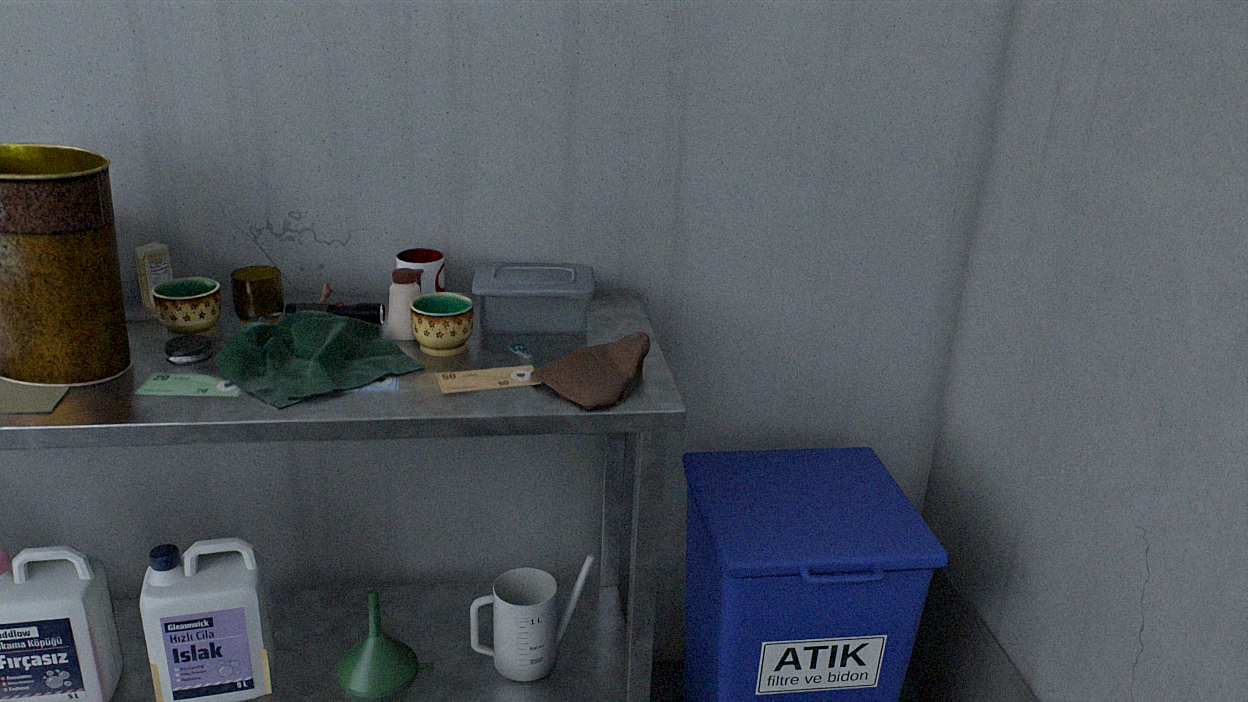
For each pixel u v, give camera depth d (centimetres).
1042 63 173.4
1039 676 177.5
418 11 168.5
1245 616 129.4
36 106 166.2
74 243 138.3
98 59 164.7
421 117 175.3
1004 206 186.6
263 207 177.7
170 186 174.1
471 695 178.8
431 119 175.7
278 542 204.4
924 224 196.3
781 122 184.4
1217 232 133.2
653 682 223.5
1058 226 169.4
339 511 203.5
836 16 178.2
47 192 134.3
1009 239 185.1
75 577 167.5
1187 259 138.9
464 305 165.2
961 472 205.0
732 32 176.9
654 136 182.2
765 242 193.2
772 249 194.0
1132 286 150.6
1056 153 169.7
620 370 155.7
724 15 175.5
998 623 191.3
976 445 198.6
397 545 208.5
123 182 172.8
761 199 189.7
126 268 178.6
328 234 181.1
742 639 169.8
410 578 212.1
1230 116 130.5
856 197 192.2
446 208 182.2
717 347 200.7
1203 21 135.1
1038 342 176.1
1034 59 175.9
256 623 170.3
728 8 175.2
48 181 133.8
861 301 201.0
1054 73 169.9
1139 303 149.1
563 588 207.6
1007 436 186.9
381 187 179.1
